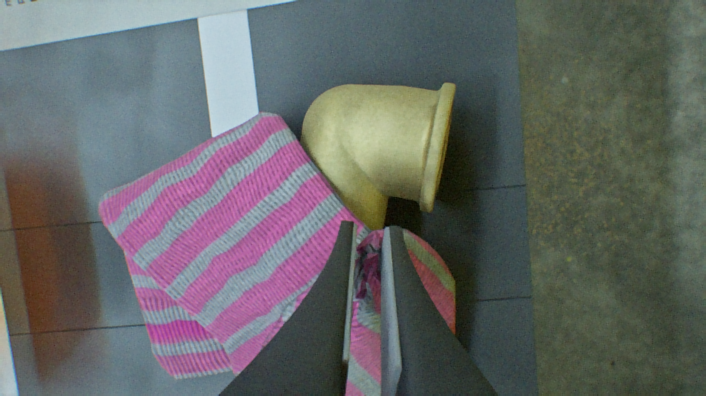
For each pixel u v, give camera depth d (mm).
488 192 196
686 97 1045
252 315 176
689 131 1052
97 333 212
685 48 1034
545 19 1043
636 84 1047
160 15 195
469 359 89
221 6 193
